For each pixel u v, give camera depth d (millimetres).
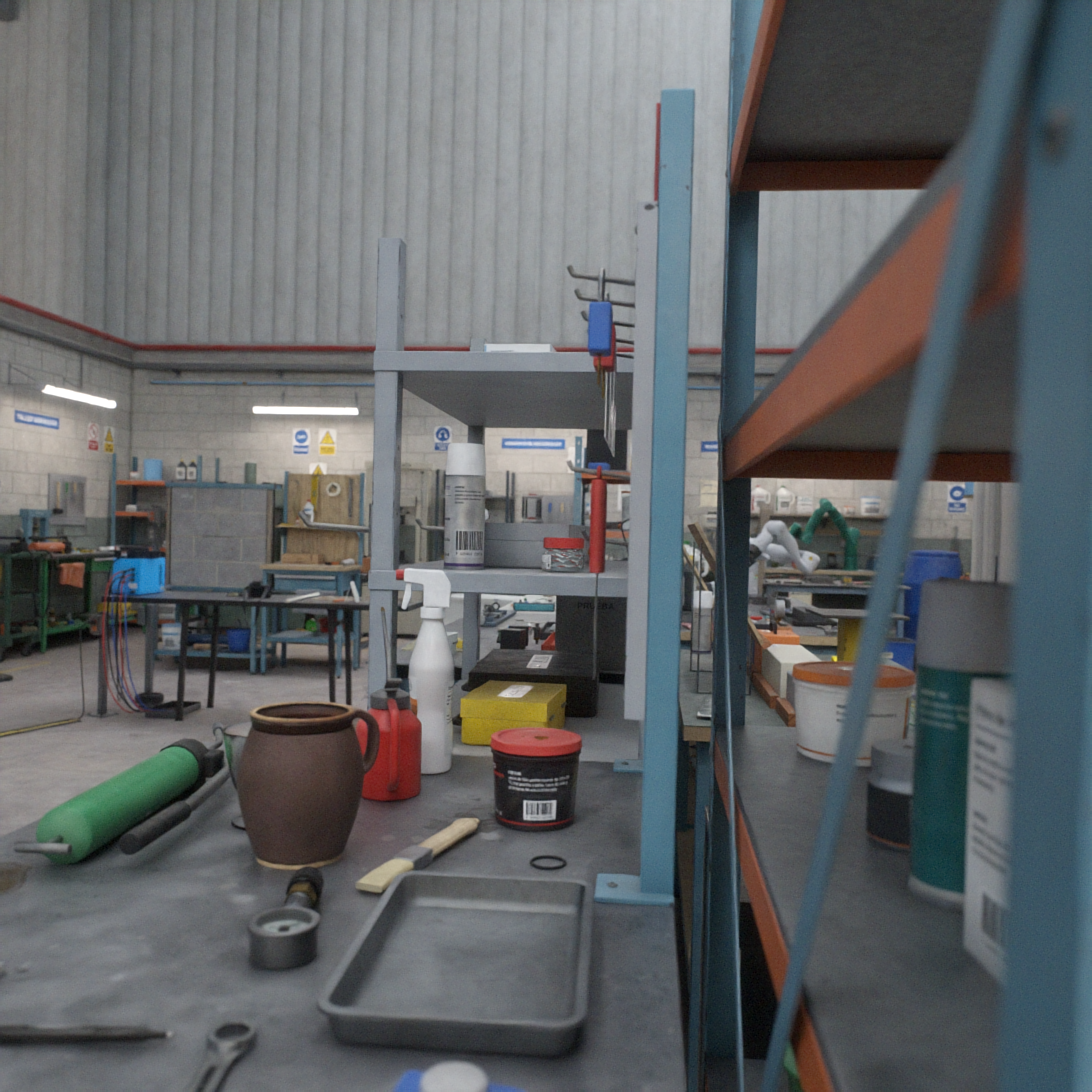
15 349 9033
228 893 859
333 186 10862
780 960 574
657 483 866
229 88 10977
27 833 1008
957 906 596
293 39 10893
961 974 510
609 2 10527
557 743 1069
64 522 9832
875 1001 478
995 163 221
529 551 1659
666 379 864
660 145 864
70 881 878
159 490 11043
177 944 753
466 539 1538
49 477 9576
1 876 886
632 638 869
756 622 3035
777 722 2024
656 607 867
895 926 571
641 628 869
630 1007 671
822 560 10295
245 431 10934
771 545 5341
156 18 11055
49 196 11208
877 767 727
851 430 922
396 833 1039
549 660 2015
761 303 10392
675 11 10456
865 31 851
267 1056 598
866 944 545
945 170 290
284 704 993
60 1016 640
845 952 534
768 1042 1241
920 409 277
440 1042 602
